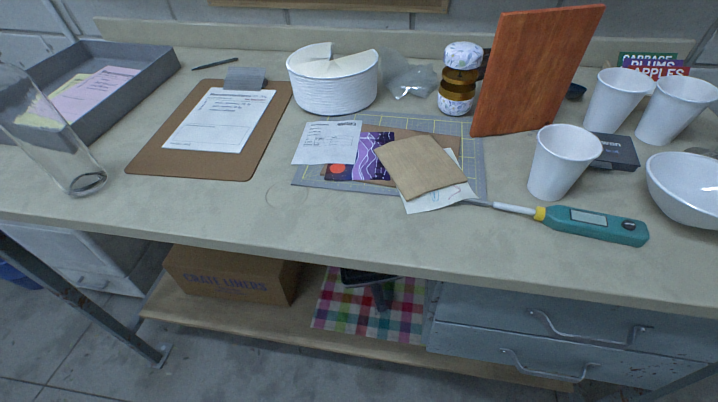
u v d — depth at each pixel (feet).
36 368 4.153
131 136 2.195
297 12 2.741
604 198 1.715
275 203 1.768
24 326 4.510
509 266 1.477
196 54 2.952
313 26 2.771
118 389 3.960
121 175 1.950
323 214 1.708
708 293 1.367
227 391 3.903
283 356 4.141
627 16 2.376
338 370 4.015
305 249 1.573
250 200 1.788
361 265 1.560
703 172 1.669
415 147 1.941
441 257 1.520
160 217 1.730
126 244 4.181
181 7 2.882
